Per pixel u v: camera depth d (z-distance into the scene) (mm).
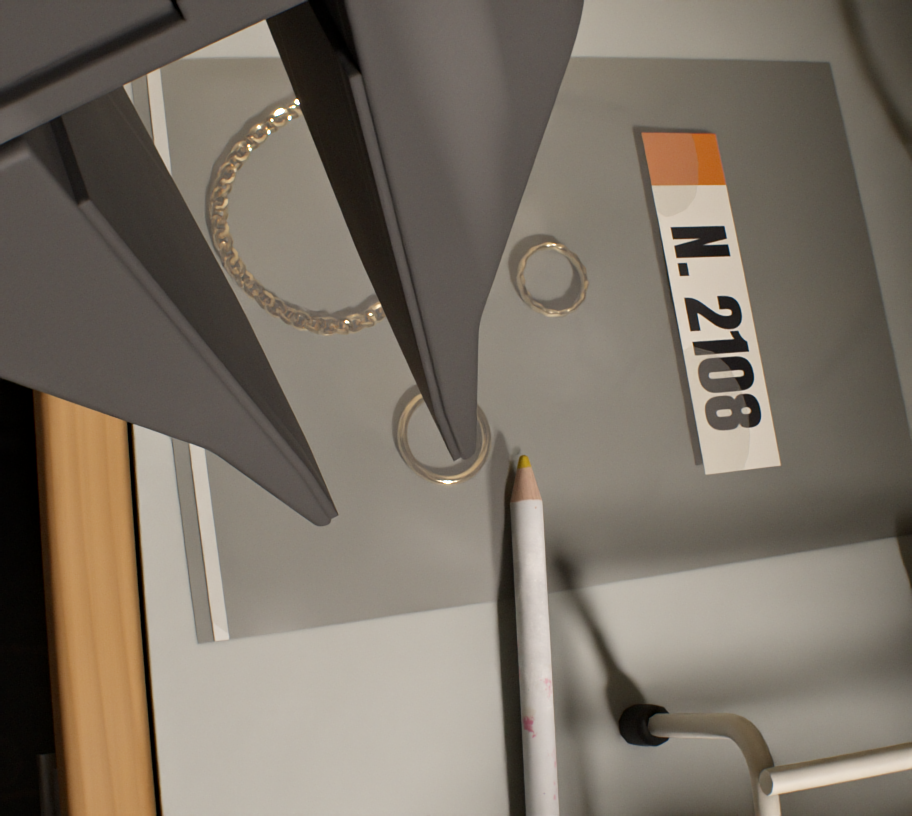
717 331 390
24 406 1061
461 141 116
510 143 119
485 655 351
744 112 412
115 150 127
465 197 123
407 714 341
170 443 335
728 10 419
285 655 334
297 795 328
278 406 153
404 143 113
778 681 377
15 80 93
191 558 330
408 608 346
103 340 118
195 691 325
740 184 406
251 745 327
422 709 342
